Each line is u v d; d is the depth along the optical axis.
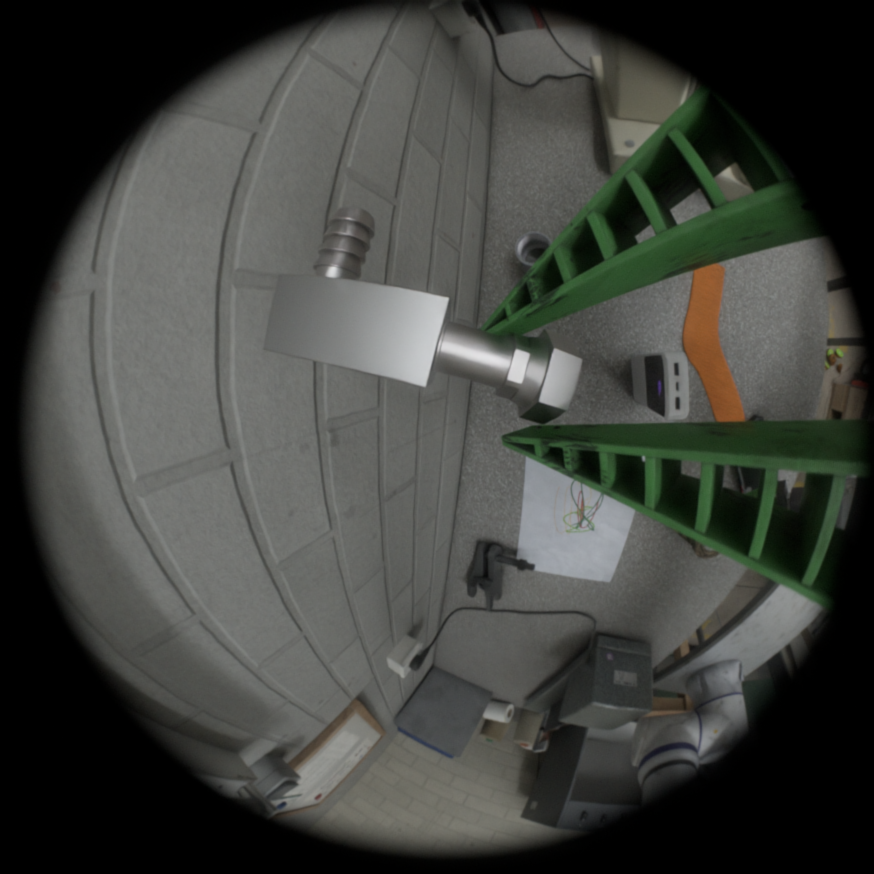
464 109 0.204
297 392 0.165
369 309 0.075
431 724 0.534
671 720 0.196
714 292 0.206
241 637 0.126
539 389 0.081
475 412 0.452
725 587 0.251
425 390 0.324
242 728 0.093
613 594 0.386
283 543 0.171
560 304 0.062
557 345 0.078
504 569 0.501
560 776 0.309
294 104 0.063
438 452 0.398
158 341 0.072
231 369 0.116
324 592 0.220
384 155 0.150
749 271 0.158
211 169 0.054
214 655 0.098
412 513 0.364
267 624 0.153
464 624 0.618
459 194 0.272
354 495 0.244
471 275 0.364
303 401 0.171
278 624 0.164
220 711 0.081
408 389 0.291
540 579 0.463
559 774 0.323
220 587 0.116
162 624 0.068
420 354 0.078
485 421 0.447
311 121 0.082
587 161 0.233
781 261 0.110
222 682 0.096
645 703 0.208
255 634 0.140
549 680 0.524
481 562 0.489
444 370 0.089
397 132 0.146
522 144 0.268
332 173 0.121
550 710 0.456
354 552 0.258
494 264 0.368
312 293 0.074
